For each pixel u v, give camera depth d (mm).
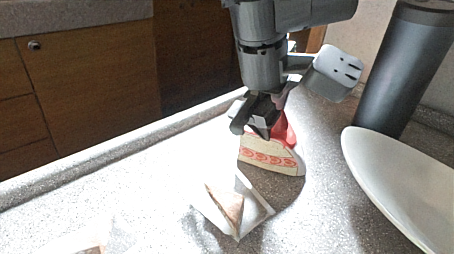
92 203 389
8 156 1167
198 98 2189
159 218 376
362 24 617
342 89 293
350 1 272
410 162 430
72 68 1168
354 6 276
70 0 1048
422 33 412
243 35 299
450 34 411
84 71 1204
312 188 434
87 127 1327
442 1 446
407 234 331
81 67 1189
